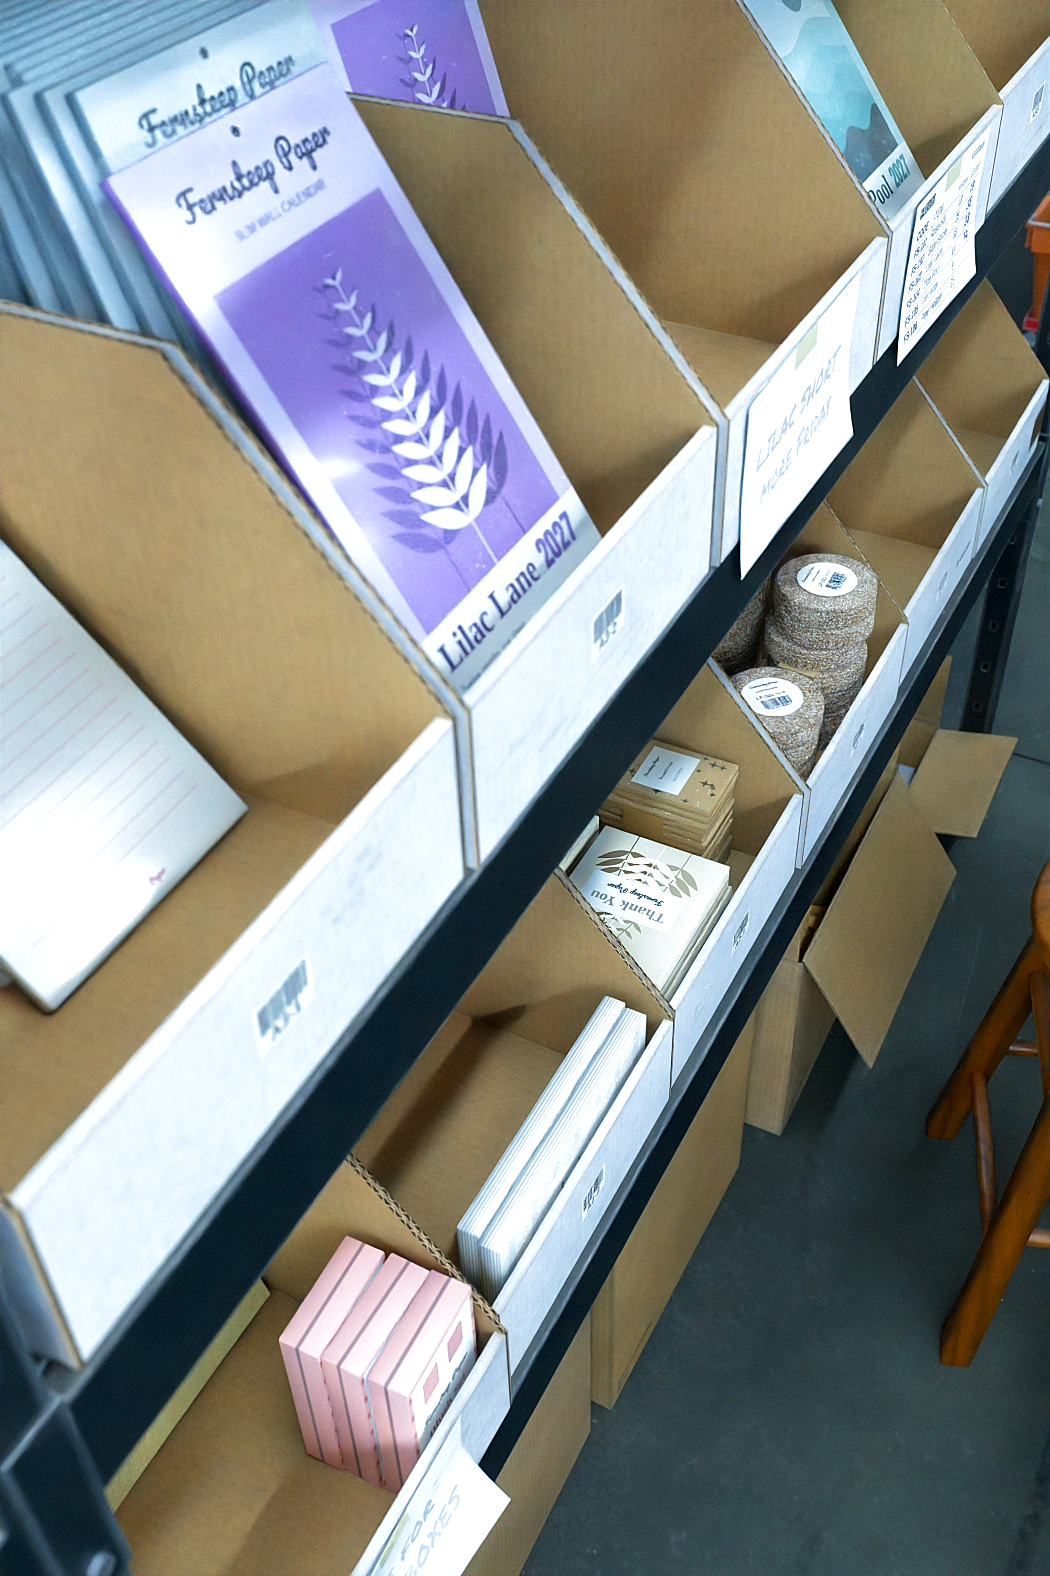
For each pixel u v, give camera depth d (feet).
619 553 2.764
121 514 2.456
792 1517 5.904
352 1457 3.553
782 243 3.805
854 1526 5.873
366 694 2.436
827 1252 6.739
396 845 2.334
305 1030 2.247
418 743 2.344
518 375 3.174
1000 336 6.780
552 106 3.873
